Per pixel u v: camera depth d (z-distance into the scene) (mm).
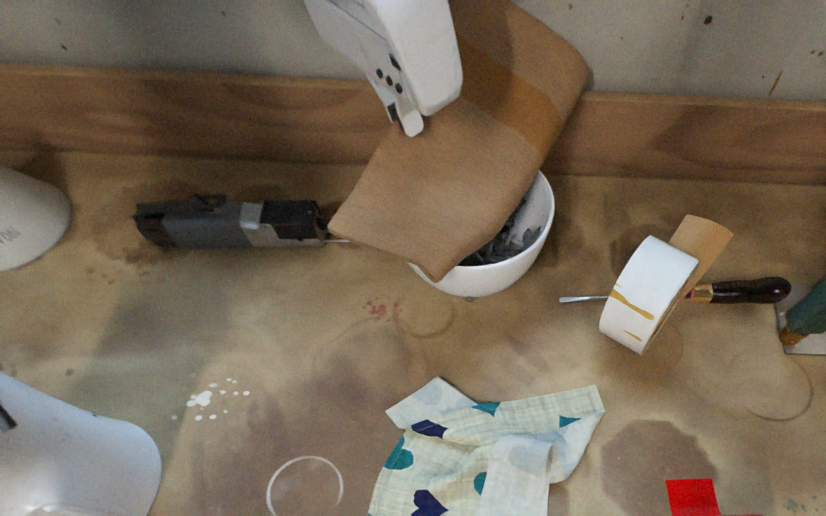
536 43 447
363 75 519
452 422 458
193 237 520
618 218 577
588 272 545
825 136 548
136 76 514
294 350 497
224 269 533
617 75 511
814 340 511
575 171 599
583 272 545
